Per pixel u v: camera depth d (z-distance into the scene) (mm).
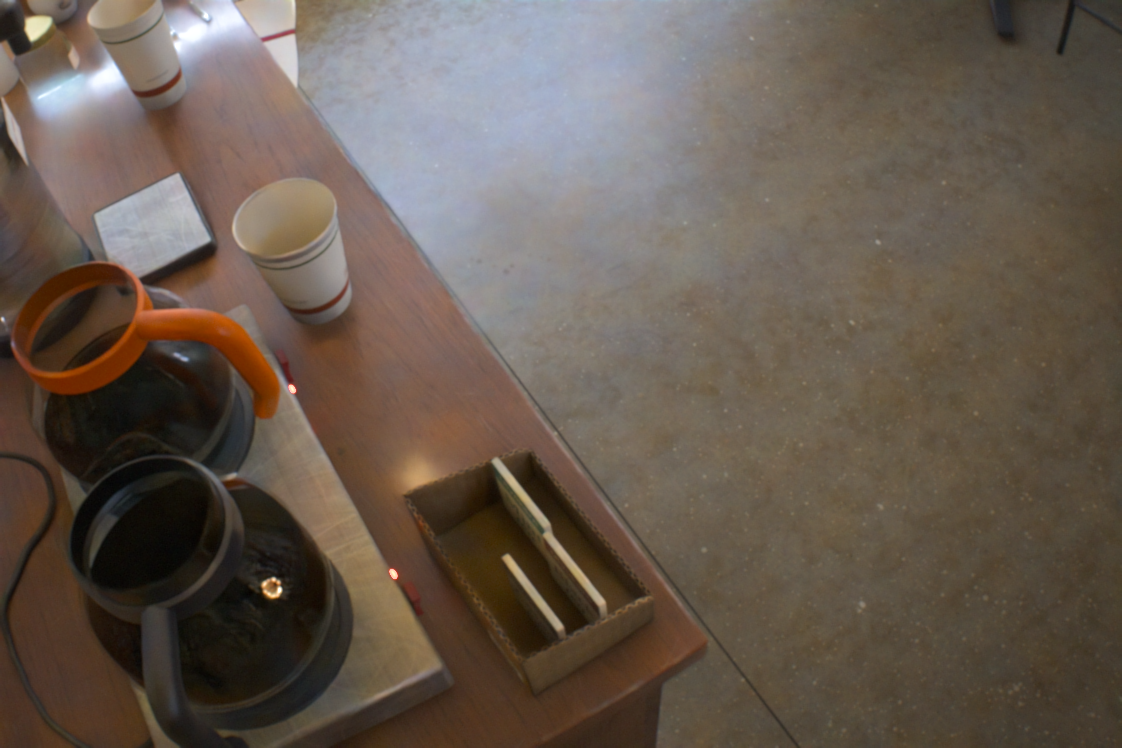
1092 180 1752
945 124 1969
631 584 612
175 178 1029
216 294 917
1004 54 2086
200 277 938
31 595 712
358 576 625
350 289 881
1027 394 1463
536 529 631
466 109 2326
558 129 2211
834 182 1925
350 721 562
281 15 2786
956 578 1275
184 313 614
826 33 2269
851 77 2139
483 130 2260
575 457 1614
